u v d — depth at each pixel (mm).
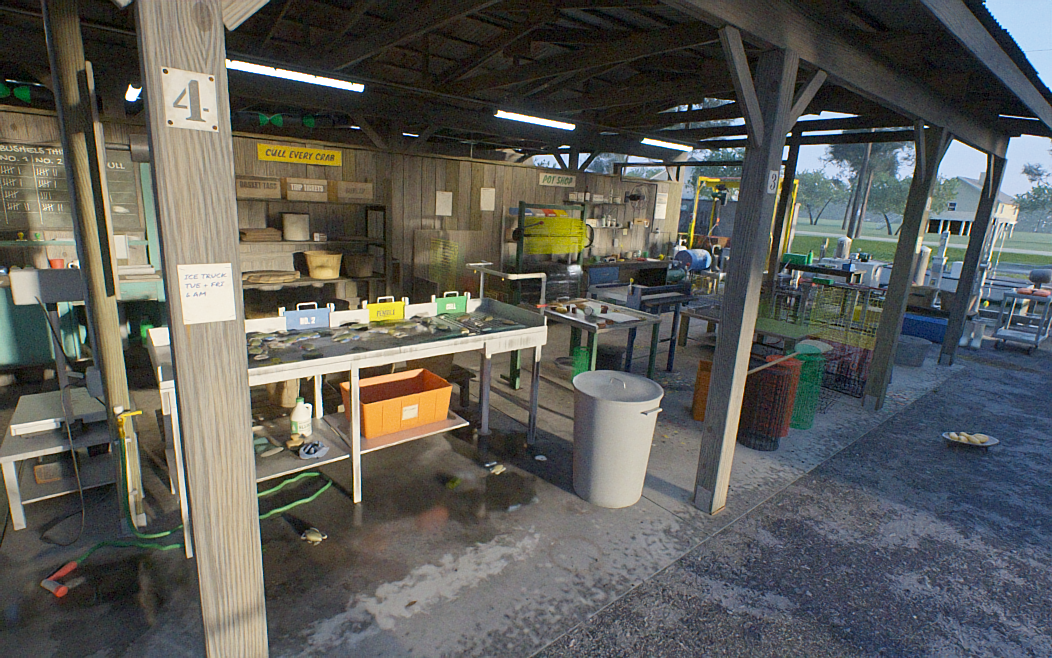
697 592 2389
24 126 3889
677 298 5101
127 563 2351
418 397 3194
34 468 2657
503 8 4618
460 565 2470
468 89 5168
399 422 3163
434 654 1986
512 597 2292
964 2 2851
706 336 6698
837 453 3878
